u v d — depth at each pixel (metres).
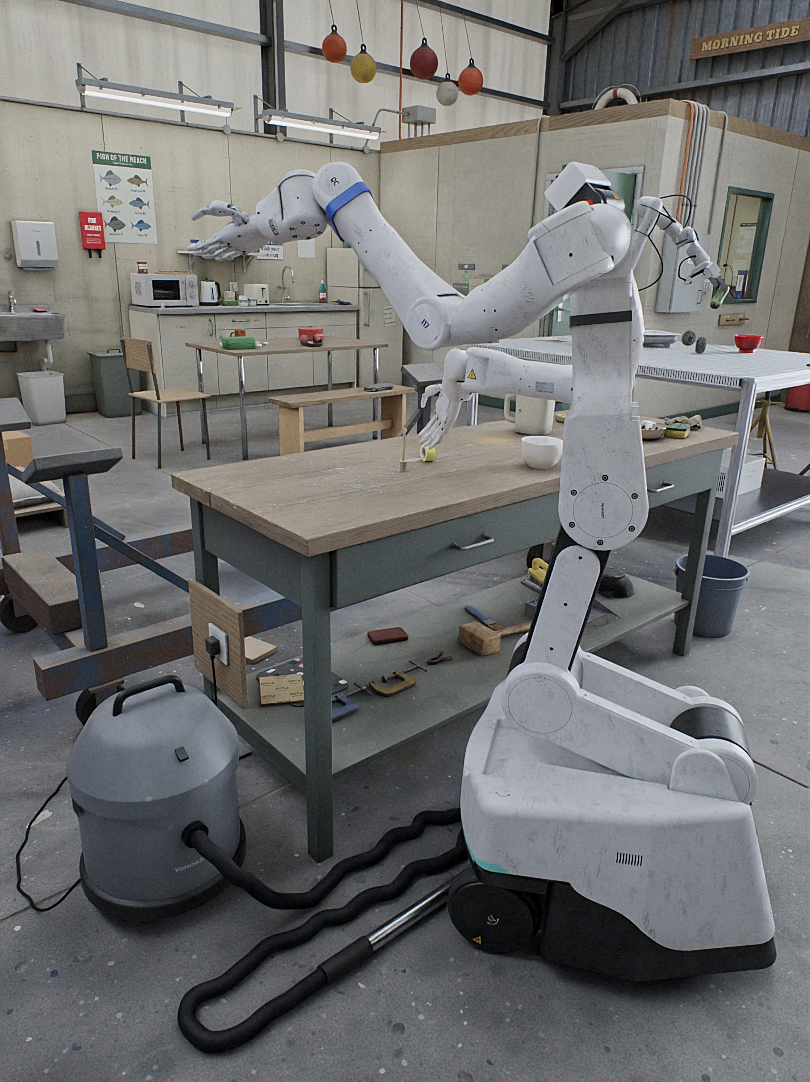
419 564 1.695
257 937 1.575
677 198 6.002
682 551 3.804
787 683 2.604
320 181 1.303
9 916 1.612
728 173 6.377
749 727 2.346
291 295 7.813
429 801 1.987
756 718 2.395
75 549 2.046
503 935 1.521
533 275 1.105
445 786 2.046
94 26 6.219
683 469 2.359
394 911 1.647
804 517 4.385
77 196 6.272
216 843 1.591
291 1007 1.407
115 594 3.155
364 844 1.834
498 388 1.735
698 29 8.257
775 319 7.635
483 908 1.512
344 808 1.953
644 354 3.998
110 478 4.800
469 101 8.917
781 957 1.560
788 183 7.074
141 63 6.519
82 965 1.503
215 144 6.894
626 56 8.956
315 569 1.524
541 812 1.405
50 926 1.588
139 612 3.001
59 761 2.106
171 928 1.591
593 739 1.502
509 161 6.808
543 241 1.076
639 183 5.906
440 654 2.272
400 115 8.053
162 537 3.063
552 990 1.476
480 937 1.538
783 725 2.361
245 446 5.296
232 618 1.809
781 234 7.247
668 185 5.880
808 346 7.859
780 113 7.819
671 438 2.400
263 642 2.744
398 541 1.633
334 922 1.595
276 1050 1.351
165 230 6.810
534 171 6.598
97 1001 1.431
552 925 1.453
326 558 1.535
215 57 6.912
